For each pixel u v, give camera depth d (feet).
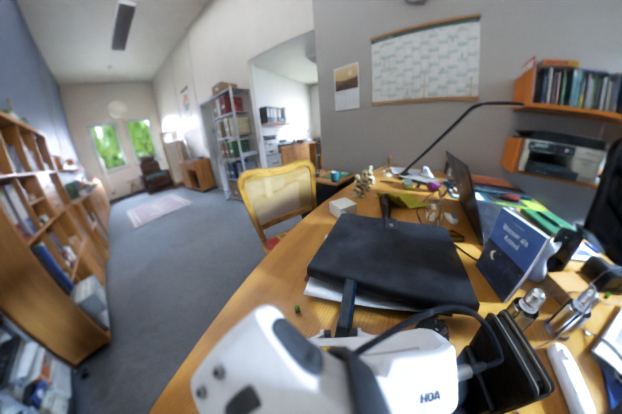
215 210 8.264
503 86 2.395
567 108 1.384
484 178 2.974
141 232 6.255
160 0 4.709
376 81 4.244
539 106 1.698
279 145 10.176
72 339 1.262
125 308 2.714
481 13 2.041
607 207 1.035
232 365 0.176
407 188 2.735
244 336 0.198
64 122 6.659
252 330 0.201
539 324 0.536
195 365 0.598
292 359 0.175
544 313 0.572
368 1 3.357
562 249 0.707
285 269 1.283
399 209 2.110
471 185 1.171
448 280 0.785
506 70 2.233
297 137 14.533
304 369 0.165
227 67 7.273
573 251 0.637
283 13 4.904
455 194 2.400
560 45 1.337
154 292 3.319
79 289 1.805
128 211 8.963
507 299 0.719
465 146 3.385
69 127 7.595
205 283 3.776
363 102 4.759
